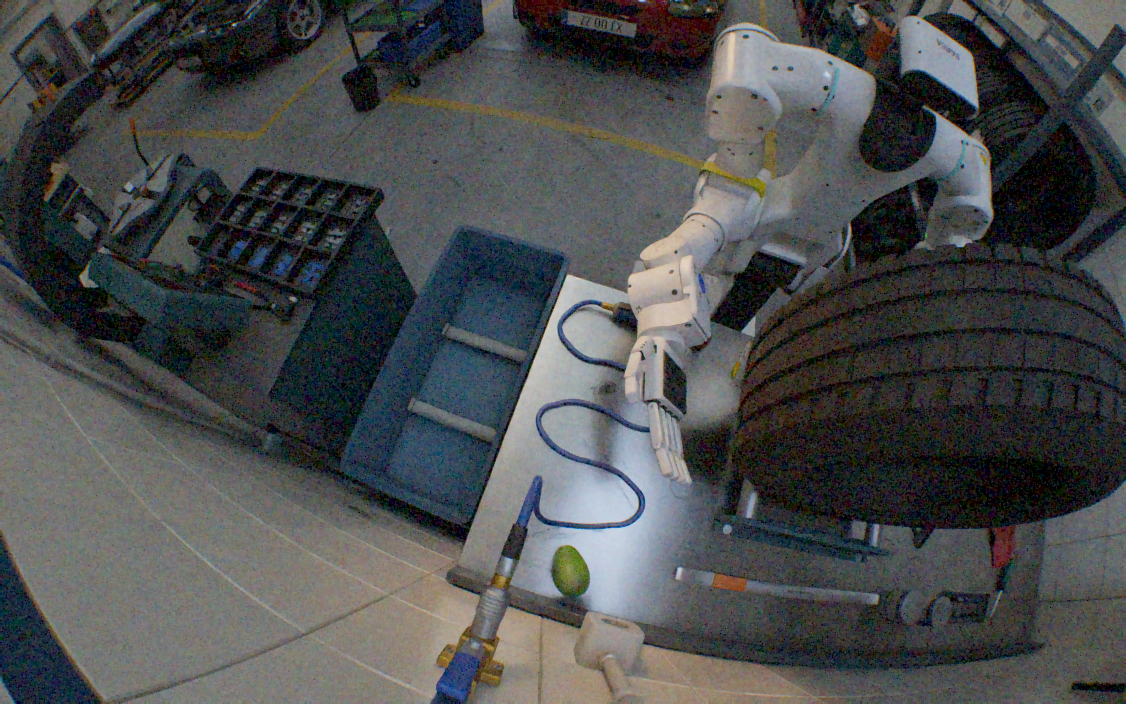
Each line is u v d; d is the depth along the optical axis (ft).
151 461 1.219
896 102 1.227
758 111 1.511
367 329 3.984
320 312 3.130
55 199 3.771
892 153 1.394
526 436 2.497
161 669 0.342
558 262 4.692
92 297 2.576
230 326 2.263
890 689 1.299
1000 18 1.971
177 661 0.392
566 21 7.393
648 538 2.299
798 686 1.417
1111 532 1.328
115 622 0.347
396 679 0.785
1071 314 0.578
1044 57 1.593
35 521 0.342
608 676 1.165
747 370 1.766
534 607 1.926
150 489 0.979
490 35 9.297
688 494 2.405
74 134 8.842
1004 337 0.705
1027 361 0.631
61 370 1.204
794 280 2.690
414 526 3.393
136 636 0.363
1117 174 1.306
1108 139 1.181
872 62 6.663
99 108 9.744
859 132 1.405
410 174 7.084
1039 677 0.880
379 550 2.045
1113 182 1.636
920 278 0.943
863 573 2.201
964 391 0.738
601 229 6.744
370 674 0.753
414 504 3.503
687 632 2.083
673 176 7.342
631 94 8.339
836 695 1.269
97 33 7.838
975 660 1.678
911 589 2.131
